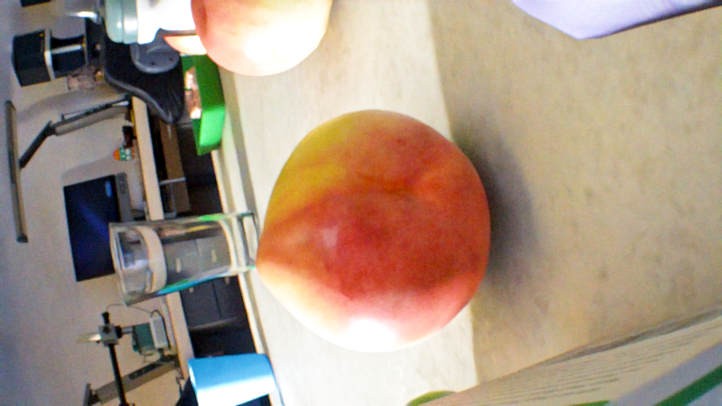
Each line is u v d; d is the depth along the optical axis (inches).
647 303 6.00
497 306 8.90
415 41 9.82
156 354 116.65
